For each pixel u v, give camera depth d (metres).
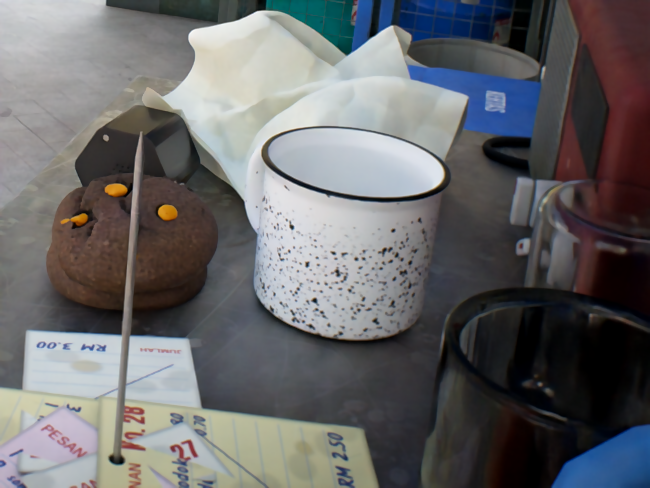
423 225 0.588
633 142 0.524
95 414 0.505
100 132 0.700
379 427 0.534
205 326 0.605
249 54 0.827
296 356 0.584
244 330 0.604
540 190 0.625
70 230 0.613
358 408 0.547
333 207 0.576
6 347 0.576
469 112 1.736
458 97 0.737
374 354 0.590
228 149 0.799
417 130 0.741
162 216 0.613
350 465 0.493
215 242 0.618
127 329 0.458
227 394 0.551
